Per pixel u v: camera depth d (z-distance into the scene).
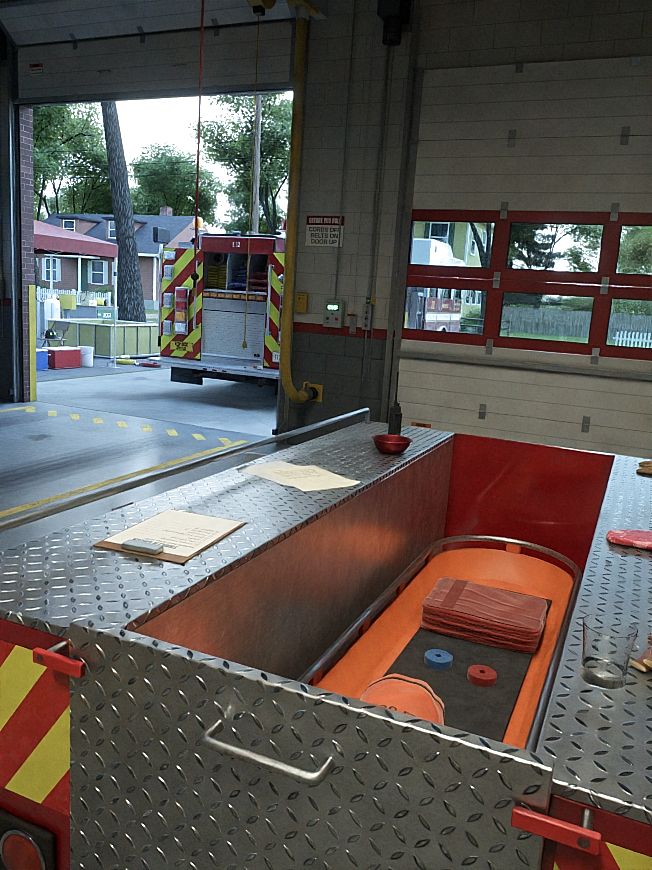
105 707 1.160
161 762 1.128
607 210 6.168
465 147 6.567
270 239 9.803
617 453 6.425
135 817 1.169
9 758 1.334
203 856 1.121
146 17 7.555
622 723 1.052
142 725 1.133
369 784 0.979
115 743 1.163
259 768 1.051
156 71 7.751
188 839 1.129
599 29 6.039
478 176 6.558
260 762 0.984
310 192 7.299
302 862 1.045
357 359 7.359
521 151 6.378
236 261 10.398
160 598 1.369
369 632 2.324
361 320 7.280
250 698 1.039
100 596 1.361
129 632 1.144
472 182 6.587
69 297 18.158
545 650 2.498
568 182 6.260
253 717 1.042
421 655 2.391
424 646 2.455
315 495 2.146
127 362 14.432
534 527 3.257
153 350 16.697
